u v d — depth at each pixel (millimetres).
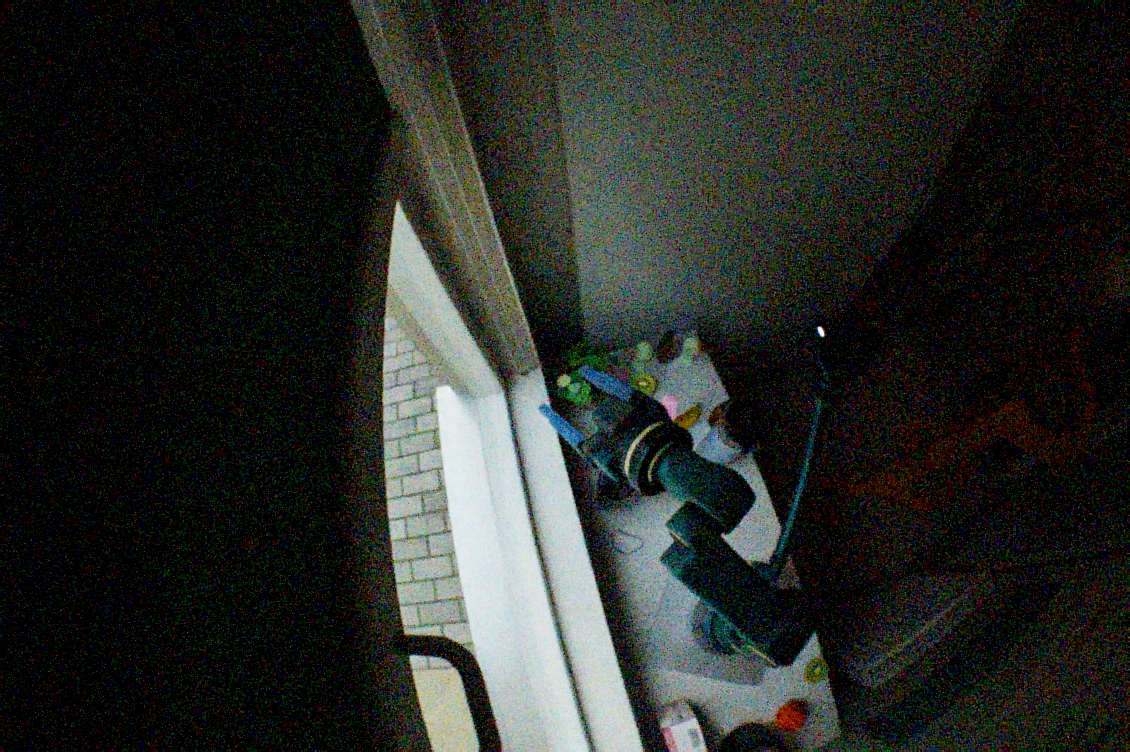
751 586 248
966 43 325
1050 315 1714
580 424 880
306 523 89
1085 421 455
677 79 422
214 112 68
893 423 1545
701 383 905
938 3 274
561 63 379
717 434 644
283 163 108
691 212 651
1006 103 1058
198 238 66
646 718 547
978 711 268
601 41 362
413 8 213
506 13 346
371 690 76
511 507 606
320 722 56
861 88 444
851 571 1247
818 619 1047
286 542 78
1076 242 1642
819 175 617
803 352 1456
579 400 761
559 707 437
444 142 312
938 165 619
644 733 530
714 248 754
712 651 563
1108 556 282
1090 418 447
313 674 64
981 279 1425
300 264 117
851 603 1026
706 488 259
